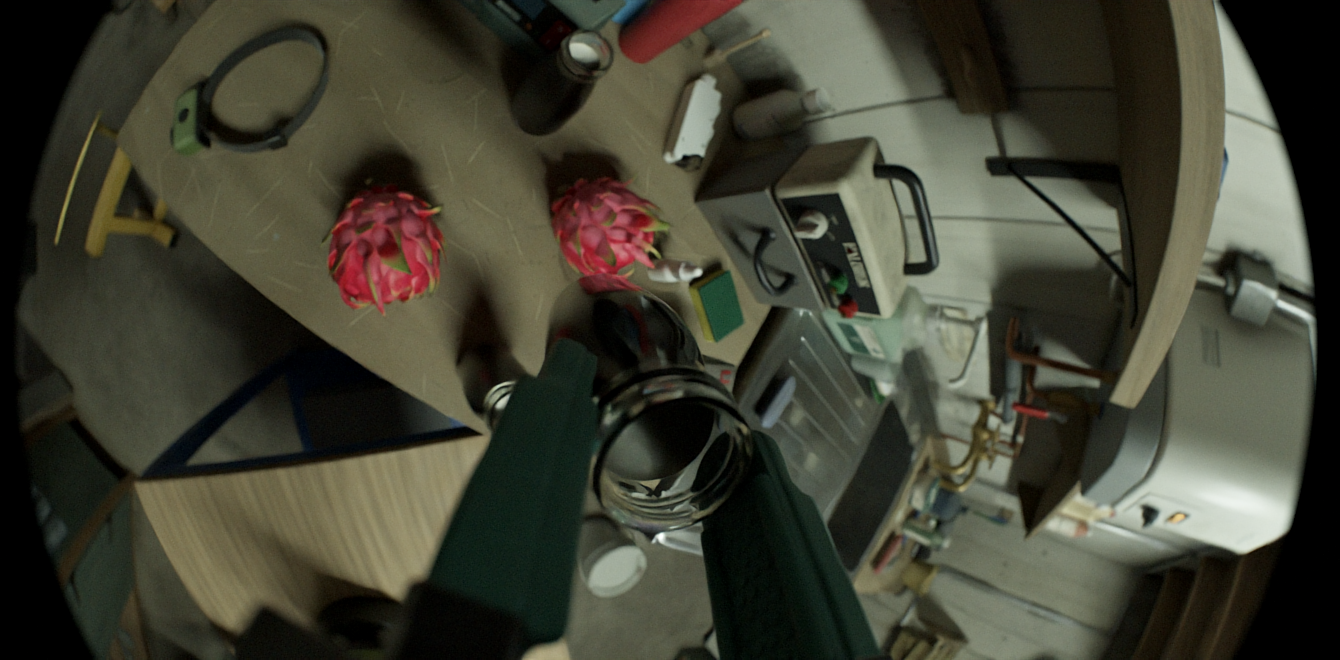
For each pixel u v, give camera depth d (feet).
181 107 0.336
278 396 2.598
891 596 5.882
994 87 0.812
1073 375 1.615
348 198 0.845
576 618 5.139
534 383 0.219
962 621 4.620
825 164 1.084
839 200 1.026
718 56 1.363
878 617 5.789
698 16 0.931
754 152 1.676
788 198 1.163
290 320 2.605
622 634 5.780
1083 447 1.523
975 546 5.283
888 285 1.208
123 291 1.152
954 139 1.164
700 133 1.387
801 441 2.233
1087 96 0.577
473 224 1.085
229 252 0.637
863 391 2.607
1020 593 4.117
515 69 1.032
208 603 0.579
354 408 2.492
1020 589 4.161
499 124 1.055
